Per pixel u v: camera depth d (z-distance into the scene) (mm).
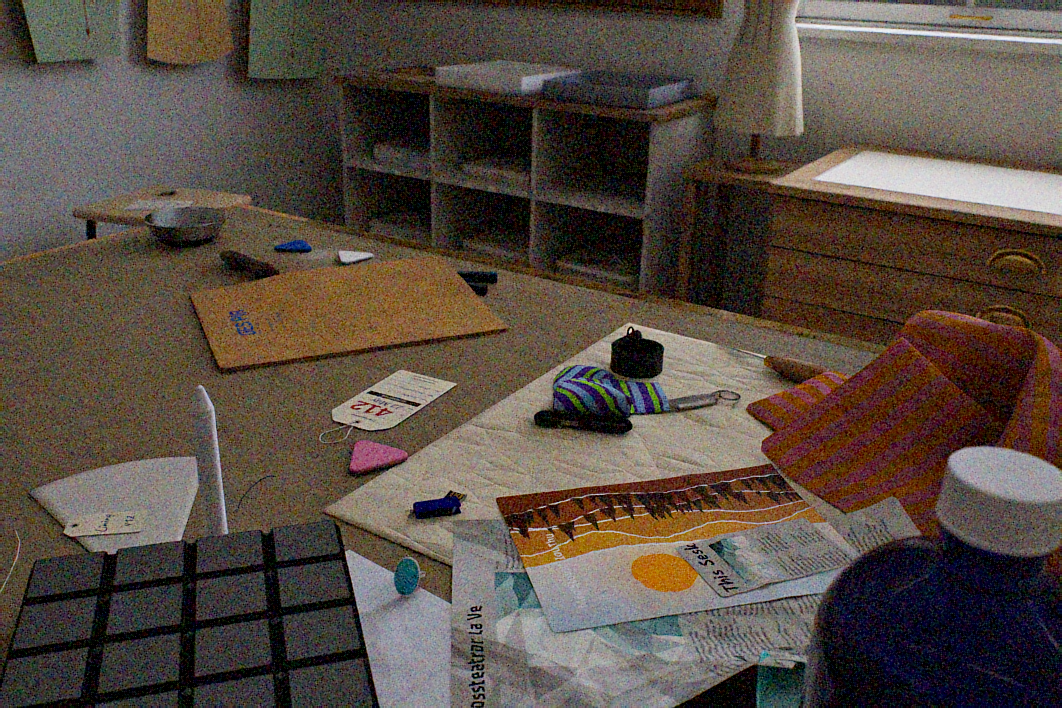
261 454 727
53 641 476
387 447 730
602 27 2866
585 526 643
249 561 540
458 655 525
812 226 2070
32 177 2492
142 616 495
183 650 476
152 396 814
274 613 507
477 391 839
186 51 2729
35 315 981
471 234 3108
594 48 2900
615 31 2847
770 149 2703
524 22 3002
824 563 609
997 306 1915
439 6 3155
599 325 992
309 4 3036
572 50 2942
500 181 2822
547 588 580
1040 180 2166
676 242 2721
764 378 876
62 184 2565
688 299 2622
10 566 591
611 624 551
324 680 455
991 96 2364
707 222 2874
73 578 522
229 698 443
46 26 2359
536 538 628
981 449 302
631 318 1013
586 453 738
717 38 2688
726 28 2666
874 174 2183
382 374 867
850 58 2514
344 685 452
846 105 2556
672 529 642
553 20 2946
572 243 2949
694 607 566
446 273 1087
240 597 511
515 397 827
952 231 1920
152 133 2757
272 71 2973
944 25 2513
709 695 503
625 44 2842
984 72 2356
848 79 2533
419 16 3210
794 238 2100
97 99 2593
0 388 822
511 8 3012
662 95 2535
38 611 496
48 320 969
